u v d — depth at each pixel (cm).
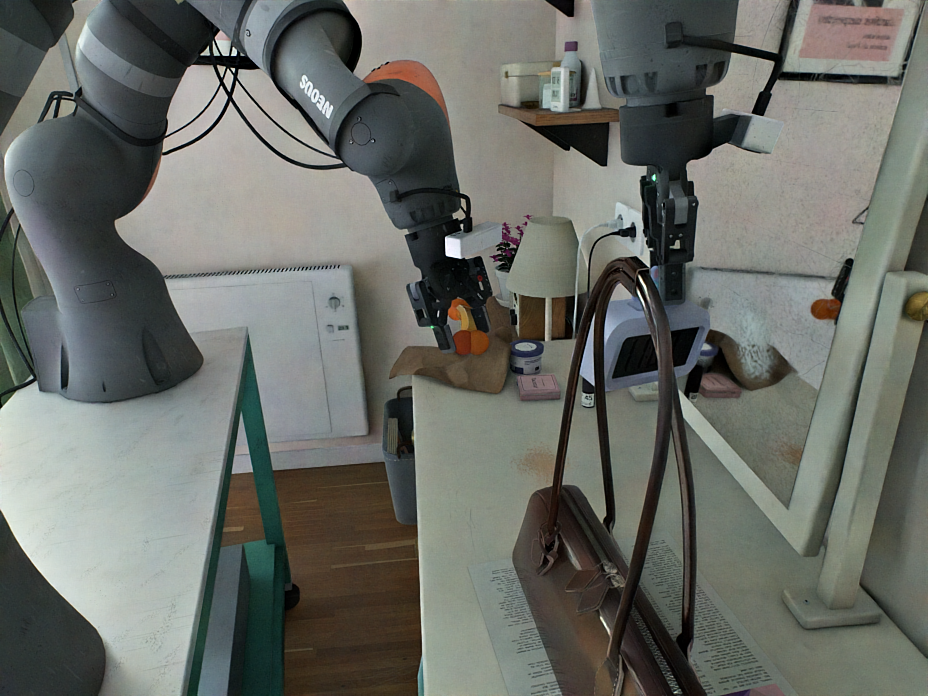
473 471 88.7
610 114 130.5
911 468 60.2
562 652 55.4
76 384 109.6
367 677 147.8
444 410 105.3
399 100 75.6
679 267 56.4
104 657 59.4
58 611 55.9
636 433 96.1
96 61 90.8
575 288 143.8
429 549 74.5
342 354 205.0
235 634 121.4
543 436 96.4
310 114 79.5
